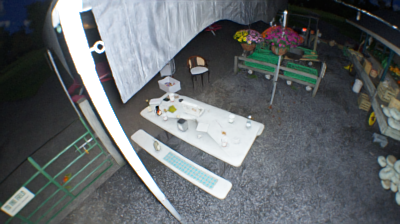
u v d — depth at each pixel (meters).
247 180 2.256
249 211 1.851
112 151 2.274
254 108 3.635
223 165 2.516
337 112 3.254
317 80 3.552
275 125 3.151
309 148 2.567
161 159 2.166
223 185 1.807
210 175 1.933
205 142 2.014
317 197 1.809
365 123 2.796
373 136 2.301
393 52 2.215
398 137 1.486
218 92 4.266
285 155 2.537
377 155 2.034
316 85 3.633
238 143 1.959
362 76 3.127
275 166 2.388
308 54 5.232
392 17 2.083
